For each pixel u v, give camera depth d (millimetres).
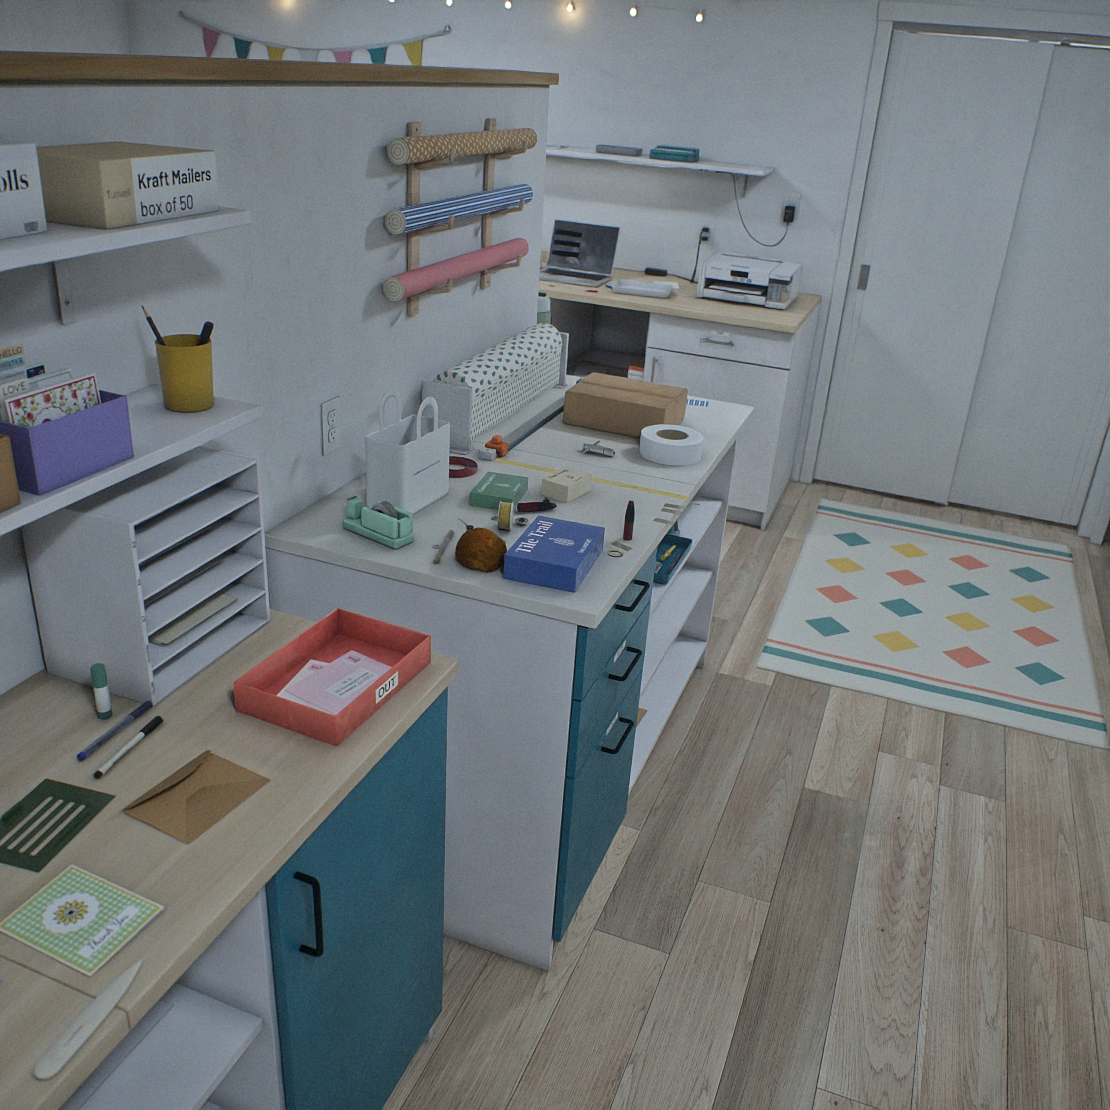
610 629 2004
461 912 2251
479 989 2170
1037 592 4072
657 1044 2075
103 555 1397
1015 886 2556
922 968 2298
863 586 4020
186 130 1592
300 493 2123
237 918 1323
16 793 1294
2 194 1137
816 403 4837
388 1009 1735
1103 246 4220
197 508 1553
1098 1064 2090
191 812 1284
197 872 1195
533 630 1886
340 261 2077
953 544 4449
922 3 4054
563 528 2022
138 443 1404
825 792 2852
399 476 2084
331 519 2108
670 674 3159
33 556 1450
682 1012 2150
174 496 1448
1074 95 4050
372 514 2002
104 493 1441
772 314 4198
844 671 3427
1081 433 4532
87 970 1056
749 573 4069
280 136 1811
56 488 1248
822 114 4356
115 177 1238
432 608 1950
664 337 4258
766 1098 1978
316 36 5024
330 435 2173
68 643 1497
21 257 1112
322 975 1463
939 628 3749
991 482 4756
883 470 4878
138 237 1268
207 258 1703
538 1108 1929
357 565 1970
